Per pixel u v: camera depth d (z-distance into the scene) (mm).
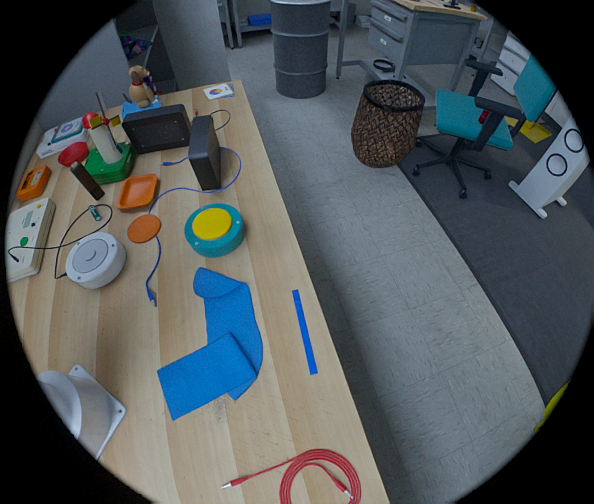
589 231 1471
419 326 1167
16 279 447
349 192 1607
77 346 392
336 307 1216
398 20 1365
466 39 1448
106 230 521
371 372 1064
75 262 438
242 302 439
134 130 593
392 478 852
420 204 1559
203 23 1334
